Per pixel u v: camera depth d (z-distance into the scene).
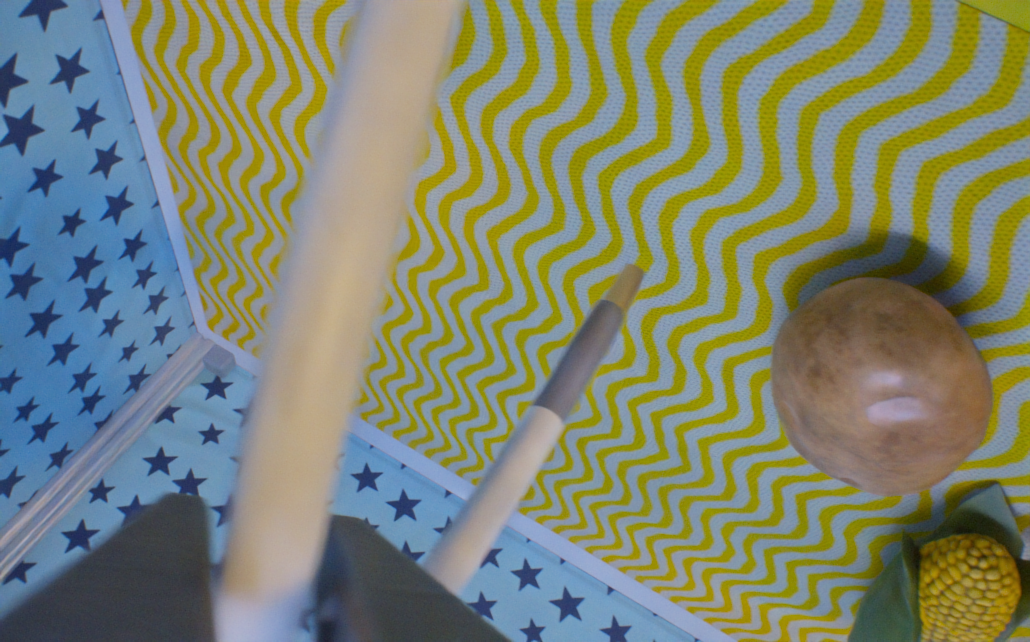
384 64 0.060
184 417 0.665
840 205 0.293
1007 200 0.262
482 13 0.310
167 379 0.665
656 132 0.310
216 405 0.675
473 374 0.510
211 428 0.664
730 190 0.312
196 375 0.685
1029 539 0.369
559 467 0.541
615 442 0.484
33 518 0.586
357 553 0.071
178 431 0.658
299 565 0.065
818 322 0.273
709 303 0.362
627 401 0.447
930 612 0.355
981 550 0.343
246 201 0.495
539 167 0.353
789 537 0.466
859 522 0.423
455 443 0.594
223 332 0.660
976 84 0.241
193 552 0.063
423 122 0.063
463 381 0.522
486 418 0.543
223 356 0.680
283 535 0.062
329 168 0.059
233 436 0.663
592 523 0.578
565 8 0.291
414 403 0.580
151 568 0.059
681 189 0.323
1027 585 0.346
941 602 0.349
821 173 0.288
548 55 0.309
